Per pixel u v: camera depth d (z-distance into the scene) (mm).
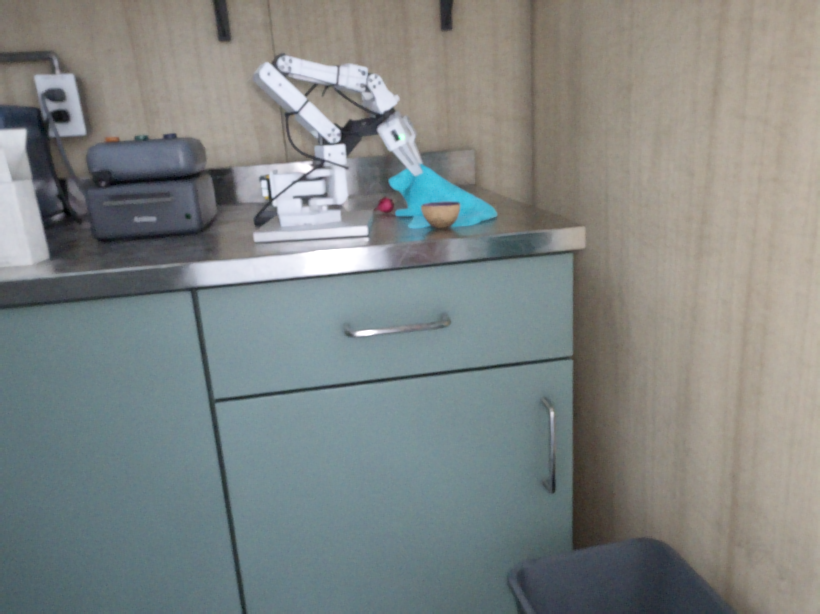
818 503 730
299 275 867
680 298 956
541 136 1444
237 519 966
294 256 859
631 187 1066
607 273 1186
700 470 954
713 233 862
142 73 1348
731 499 888
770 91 735
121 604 973
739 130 792
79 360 868
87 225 1242
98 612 971
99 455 907
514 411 989
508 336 954
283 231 937
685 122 899
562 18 1270
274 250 882
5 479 896
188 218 1050
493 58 1447
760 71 747
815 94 673
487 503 1025
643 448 1122
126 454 913
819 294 694
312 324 904
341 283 894
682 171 918
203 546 969
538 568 962
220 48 1358
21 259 882
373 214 1085
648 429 1096
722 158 828
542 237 905
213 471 939
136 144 1048
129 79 1348
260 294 881
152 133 1381
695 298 918
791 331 740
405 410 961
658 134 970
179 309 870
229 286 873
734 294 832
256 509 966
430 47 1420
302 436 946
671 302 981
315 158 968
